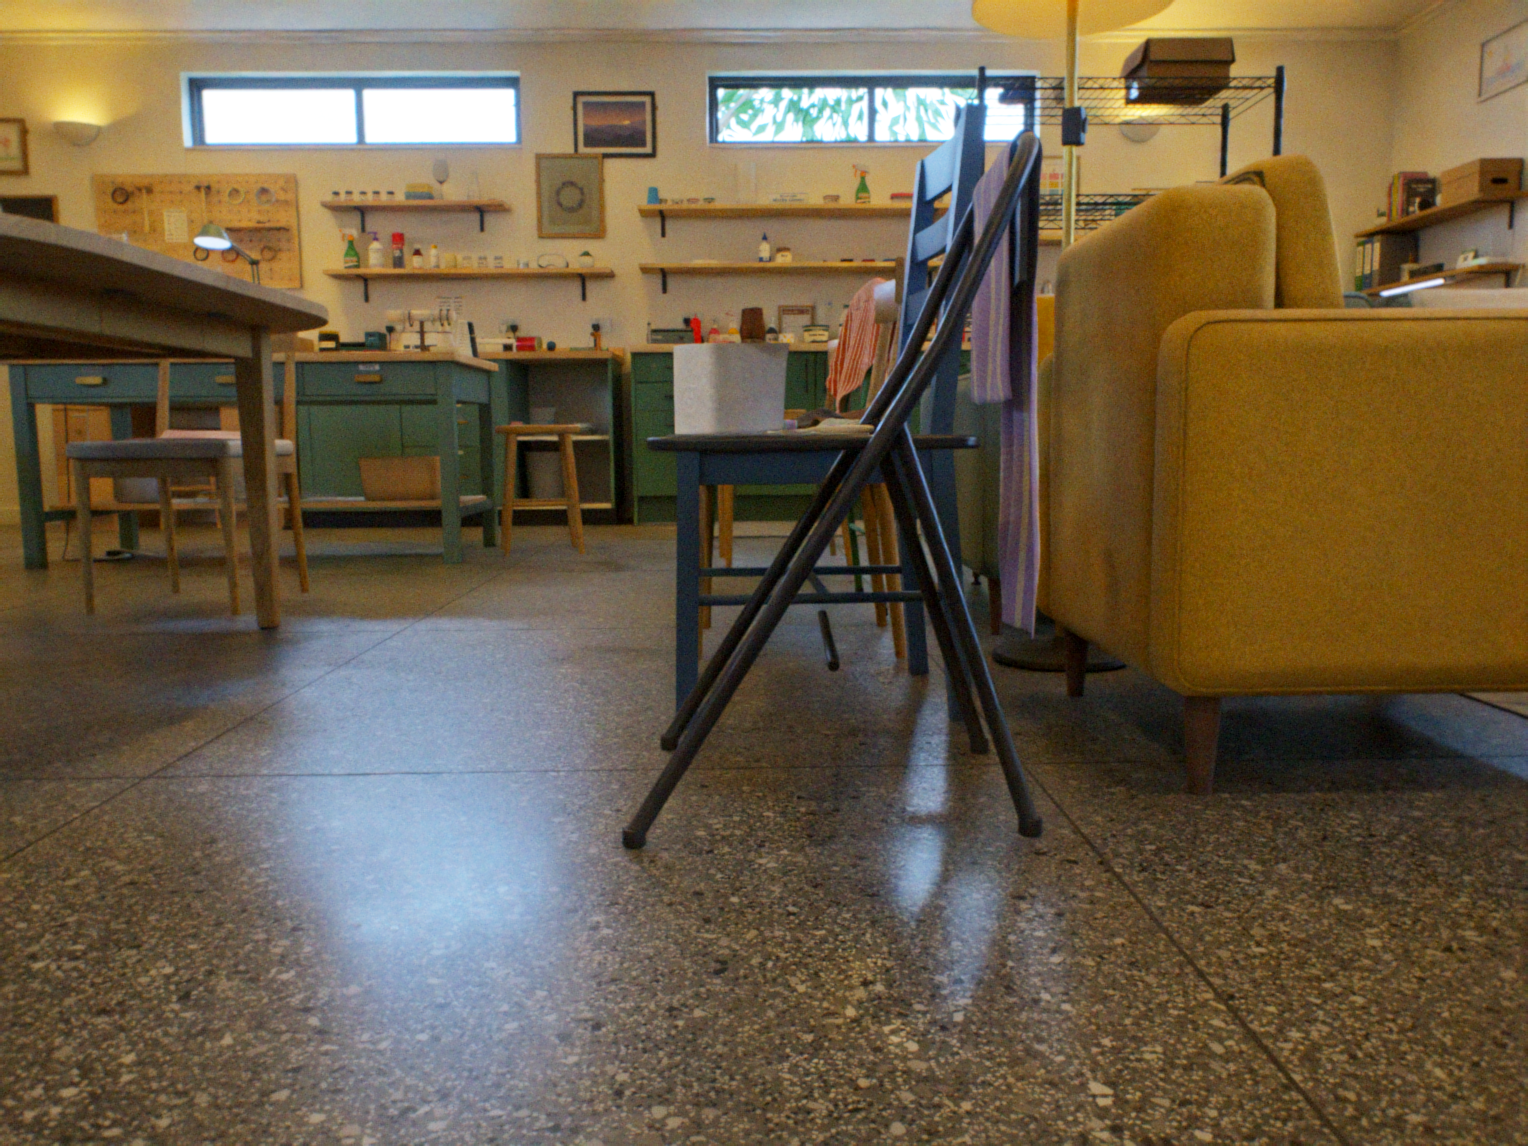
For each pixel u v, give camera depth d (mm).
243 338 2698
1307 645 1402
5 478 6463
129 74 6234
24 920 1127
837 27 6229
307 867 1259
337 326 6410
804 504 6064
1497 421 1375
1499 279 5539
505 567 4133
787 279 6436
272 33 6181
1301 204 1451
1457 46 5840
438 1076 845
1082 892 1171
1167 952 1035
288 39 6213
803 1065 855
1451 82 5893
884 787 1525
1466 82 5772
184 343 2411
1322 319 1372
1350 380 1366
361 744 1763
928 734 1791
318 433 5909
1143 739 1750
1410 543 1392
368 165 6316
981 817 1402
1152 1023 911
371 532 5719
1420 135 6166
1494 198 5364
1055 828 1361
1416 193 5957
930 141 6480
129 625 2917
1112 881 1199
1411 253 6186
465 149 6318
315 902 1164
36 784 1573
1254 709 1931
